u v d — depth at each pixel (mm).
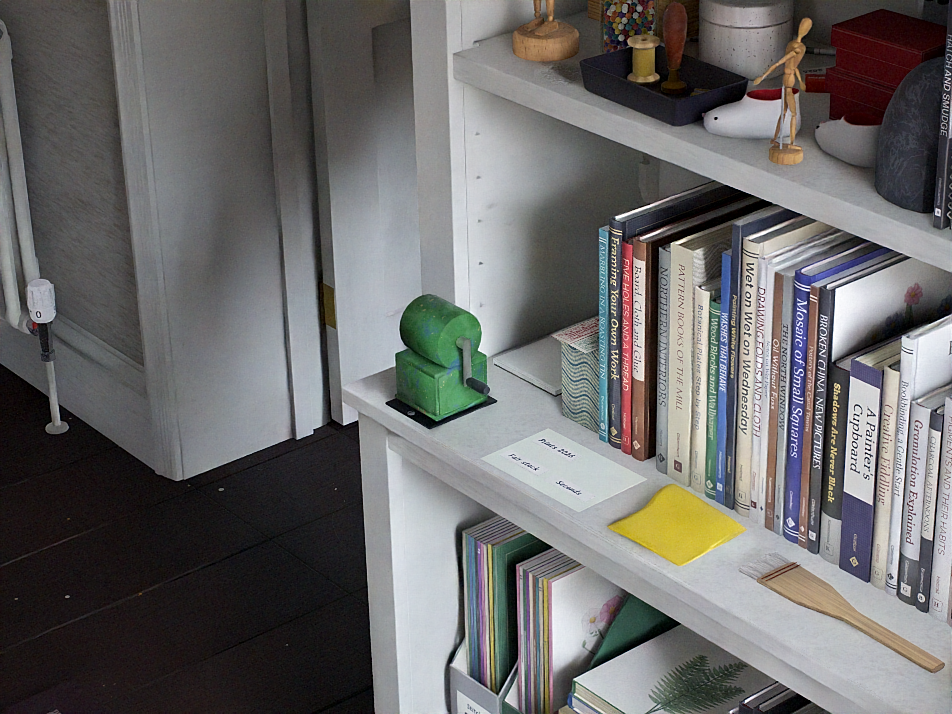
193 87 3375
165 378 3538
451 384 2330
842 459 2020
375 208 3639
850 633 1969
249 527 3485
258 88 3454
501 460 2265
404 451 2395
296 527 3482
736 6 2146
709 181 2477
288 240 3581
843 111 2059
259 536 3460
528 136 2403
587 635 2481
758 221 2043
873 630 1960
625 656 2440
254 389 3657
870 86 2018
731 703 2356
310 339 3698
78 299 3731
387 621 2536
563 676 2478
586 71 2145
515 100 2216
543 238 2471
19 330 3917
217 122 3426
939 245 1827
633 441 2257
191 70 3362
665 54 2183
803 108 2105
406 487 2474
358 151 3574
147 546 3441
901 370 1924
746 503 2146
